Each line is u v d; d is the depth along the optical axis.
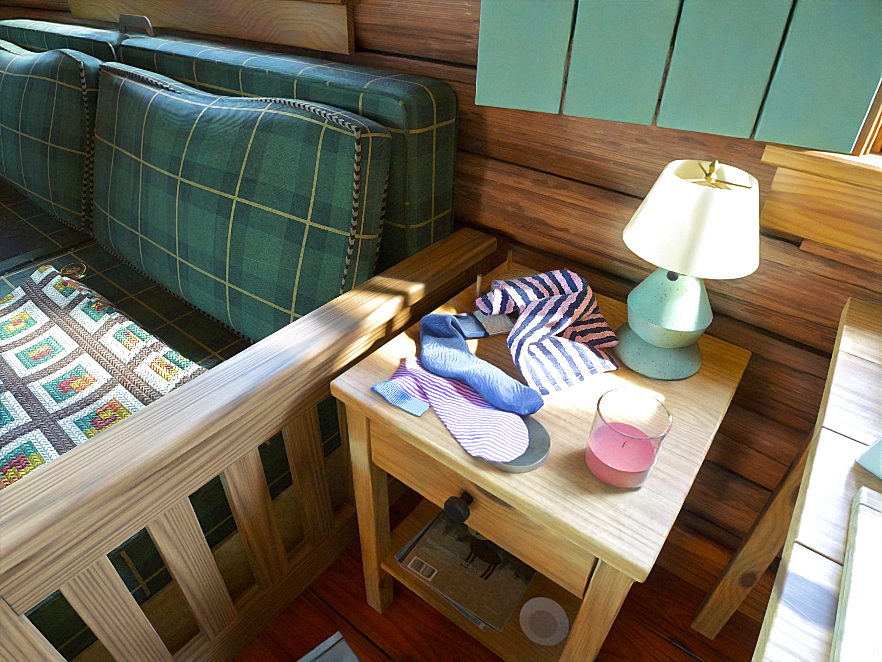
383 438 0.729
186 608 0.819
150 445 0.569
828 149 0.587
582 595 0.629
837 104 0.560
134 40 1.213
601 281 0.969
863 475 0.441
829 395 0.525
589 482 0.593
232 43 1.274
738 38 0.556
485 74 0.657
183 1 1.268
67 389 0.856
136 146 1.075
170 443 0.576
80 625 0.658
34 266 1.255
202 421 0.603
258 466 0.750
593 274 0.976
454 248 0.959
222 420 0.622
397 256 0.961
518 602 0.893
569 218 0.933
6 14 2.050
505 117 0.916
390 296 0.824
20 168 1.451
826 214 0.673
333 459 0.995
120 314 0.986
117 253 1.266
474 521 0.685
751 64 0.565
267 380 0.663
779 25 0.537
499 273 0.962
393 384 0.688
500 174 0.994
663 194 0.628
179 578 0.704
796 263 0.752
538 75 0.639
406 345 0.784
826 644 0.326
